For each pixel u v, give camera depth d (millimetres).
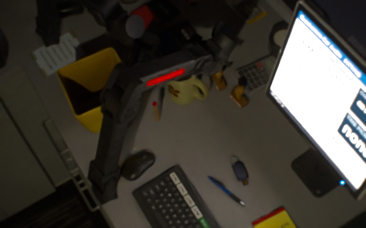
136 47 1547
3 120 2031
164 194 1555
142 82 1281
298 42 1273
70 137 1705
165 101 1753
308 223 1496
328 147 1300
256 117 1697
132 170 1586
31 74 1854
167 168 1624
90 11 1472
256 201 1546
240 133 1670
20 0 2057
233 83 1772
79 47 1901
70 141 1698
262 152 1629
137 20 1458
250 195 1557
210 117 1709
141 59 1562
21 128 2155
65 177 2588
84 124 1599
